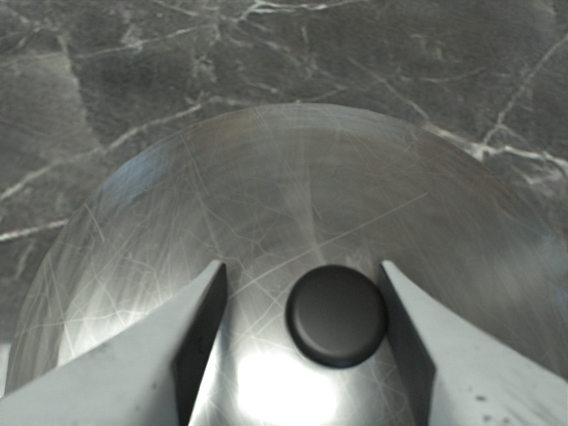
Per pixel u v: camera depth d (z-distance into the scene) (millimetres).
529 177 199
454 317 101
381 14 243
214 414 131
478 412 70
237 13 237
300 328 118
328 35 233
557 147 207
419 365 91
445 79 223
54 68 213
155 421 76
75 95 206
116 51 220
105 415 69
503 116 214
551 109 218
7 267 167
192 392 98
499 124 212
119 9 233
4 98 203
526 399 72
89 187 185
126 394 75
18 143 193
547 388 75
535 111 217
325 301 122
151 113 204
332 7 243
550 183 198
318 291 123
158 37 226
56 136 195
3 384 149
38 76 210
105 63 216
